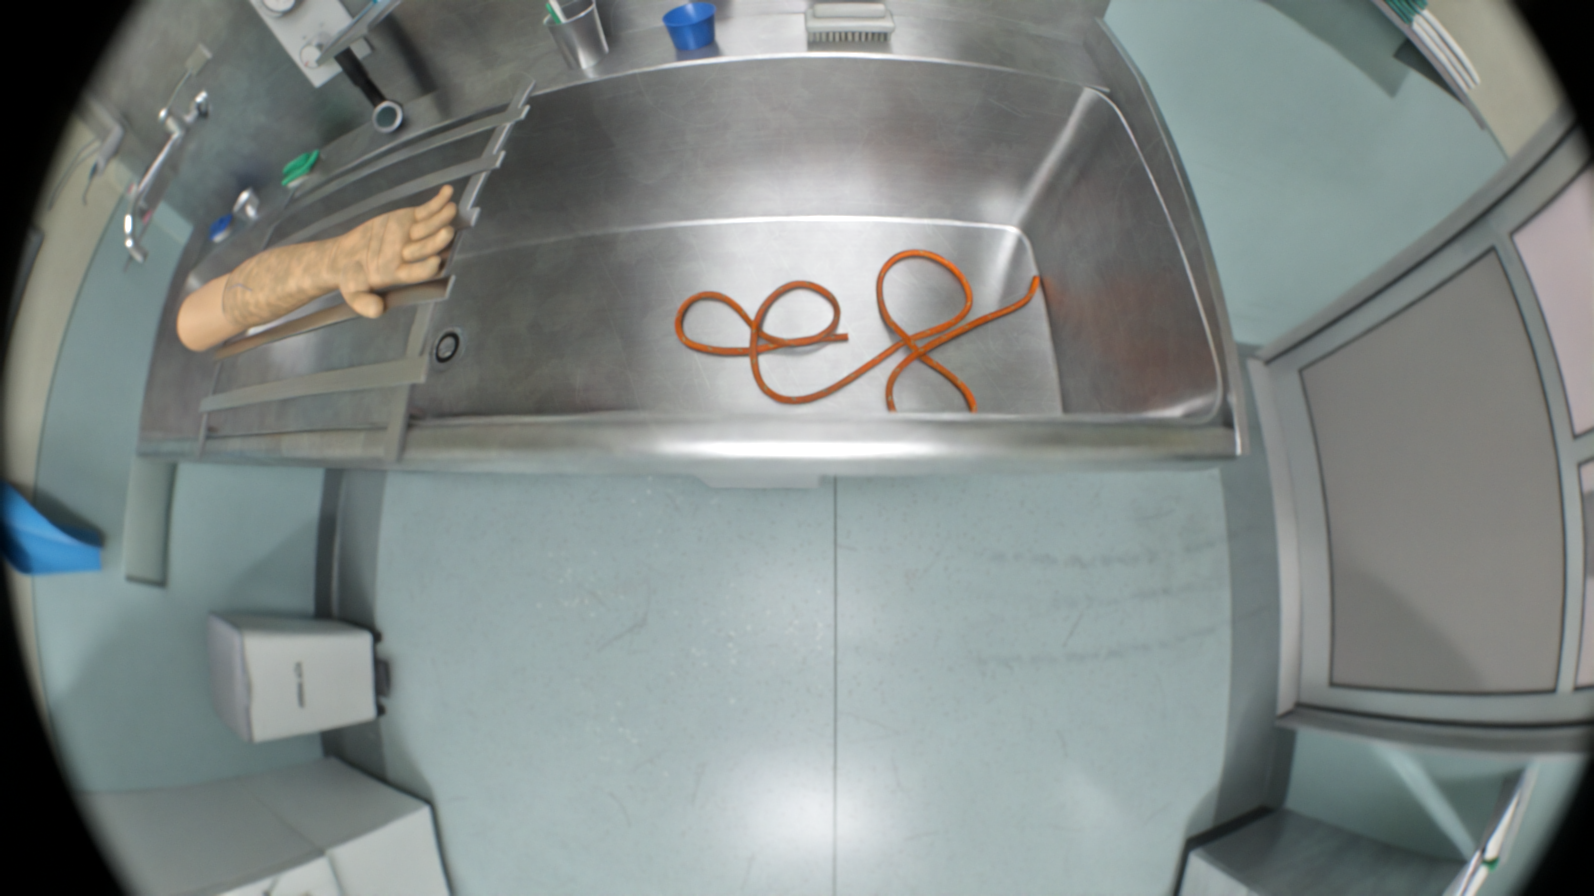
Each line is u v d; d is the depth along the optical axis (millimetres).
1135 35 424
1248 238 772
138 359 352
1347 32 238
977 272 645
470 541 1188
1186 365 376
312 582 1038
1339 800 644
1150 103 364
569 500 1219
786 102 488
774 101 486
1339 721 804
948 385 604
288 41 231
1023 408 596
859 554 1186
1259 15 306
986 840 995
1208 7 335
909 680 1110
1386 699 657
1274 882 551
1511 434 340
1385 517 798
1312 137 460
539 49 450
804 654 1128
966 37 443
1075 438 321
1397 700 614
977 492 1221
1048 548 1184
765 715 1090
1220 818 954
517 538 1192
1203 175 644
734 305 622
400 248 332
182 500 535
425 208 343
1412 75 210
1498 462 387
